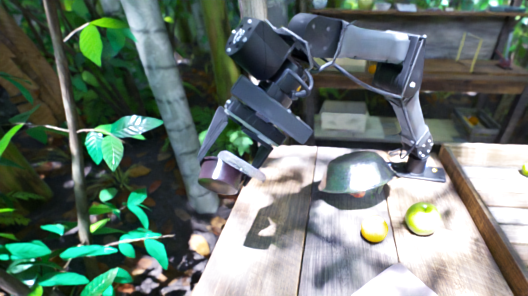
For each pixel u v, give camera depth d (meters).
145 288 1.204
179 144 1.346
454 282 0.552
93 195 1.460
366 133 2.240
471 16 2.038
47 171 1.670
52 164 1.726
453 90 1.838
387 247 0.622
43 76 1.156
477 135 2.133
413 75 0.553
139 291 1.186
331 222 0.685
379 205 0.737
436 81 1.773
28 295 0.656
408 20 2.084
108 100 1.725
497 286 0.546
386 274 0.543
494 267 0.582
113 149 0.607
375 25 2.121
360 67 1.870
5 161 0.747
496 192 0.839
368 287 0.529
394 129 2.318
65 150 1.842
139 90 1.816
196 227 1.531
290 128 0.380
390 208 0.729
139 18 1.021
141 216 0.874
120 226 1.374
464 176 0.769
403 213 0.714
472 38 2.124
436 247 0.624
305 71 0.425
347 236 0.648
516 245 0.678
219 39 2.049
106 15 1.656
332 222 0.685
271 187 0.796
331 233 0.655
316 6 1.948
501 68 1.896
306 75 0.435
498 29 2.074
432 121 2.436
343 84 1.871
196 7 3.309
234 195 1.813
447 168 0.870
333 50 0.439
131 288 1.179
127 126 0.628
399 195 0.773
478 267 0.581
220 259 0.591
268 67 0.381
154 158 1.805
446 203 0.747
